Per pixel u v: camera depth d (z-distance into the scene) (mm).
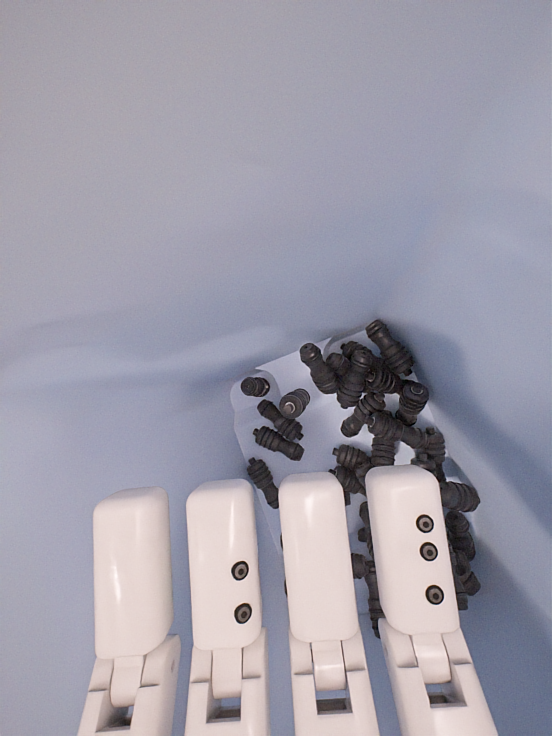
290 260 99
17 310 74
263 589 279
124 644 59
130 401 207
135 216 58
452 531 268
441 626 58
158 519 64
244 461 335
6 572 124
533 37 51
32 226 52
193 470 251
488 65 54
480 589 260
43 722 119
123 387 187
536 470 146
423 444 260
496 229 105
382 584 63
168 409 249
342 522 61
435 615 58
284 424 303
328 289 143
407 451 293
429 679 58
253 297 119
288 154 57
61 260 63
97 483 172
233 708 62
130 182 51
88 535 158
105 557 61
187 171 52
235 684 59
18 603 124
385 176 74
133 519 62
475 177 87
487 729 52
